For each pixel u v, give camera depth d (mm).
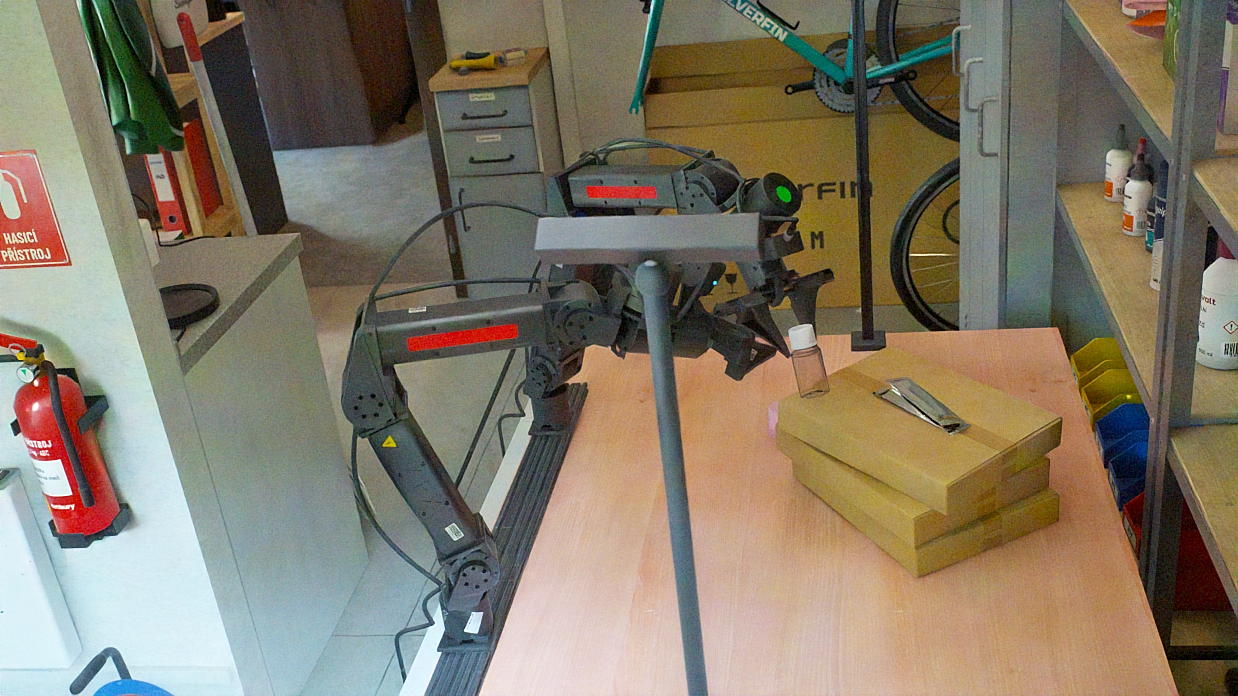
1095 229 2326
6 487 2332
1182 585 1950
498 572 1604
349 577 3129
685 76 4220
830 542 1802
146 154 4279
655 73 4224
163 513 2402
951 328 3843
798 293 1713
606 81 4290
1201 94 1525
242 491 2602
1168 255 1643
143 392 2288
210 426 2483
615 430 2146
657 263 992
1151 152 2519
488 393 4009
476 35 4278
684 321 1538
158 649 2554
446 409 3945
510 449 2133
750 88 3997
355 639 2984
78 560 2479
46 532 2459
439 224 5428
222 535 2514
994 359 2224
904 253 3702
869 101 3866
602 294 4362
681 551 1098
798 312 1726
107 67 3971
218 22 5168
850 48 3745
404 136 6672
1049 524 1780
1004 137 2547
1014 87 2498
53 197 2139
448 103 4059
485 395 4000
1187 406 1702
